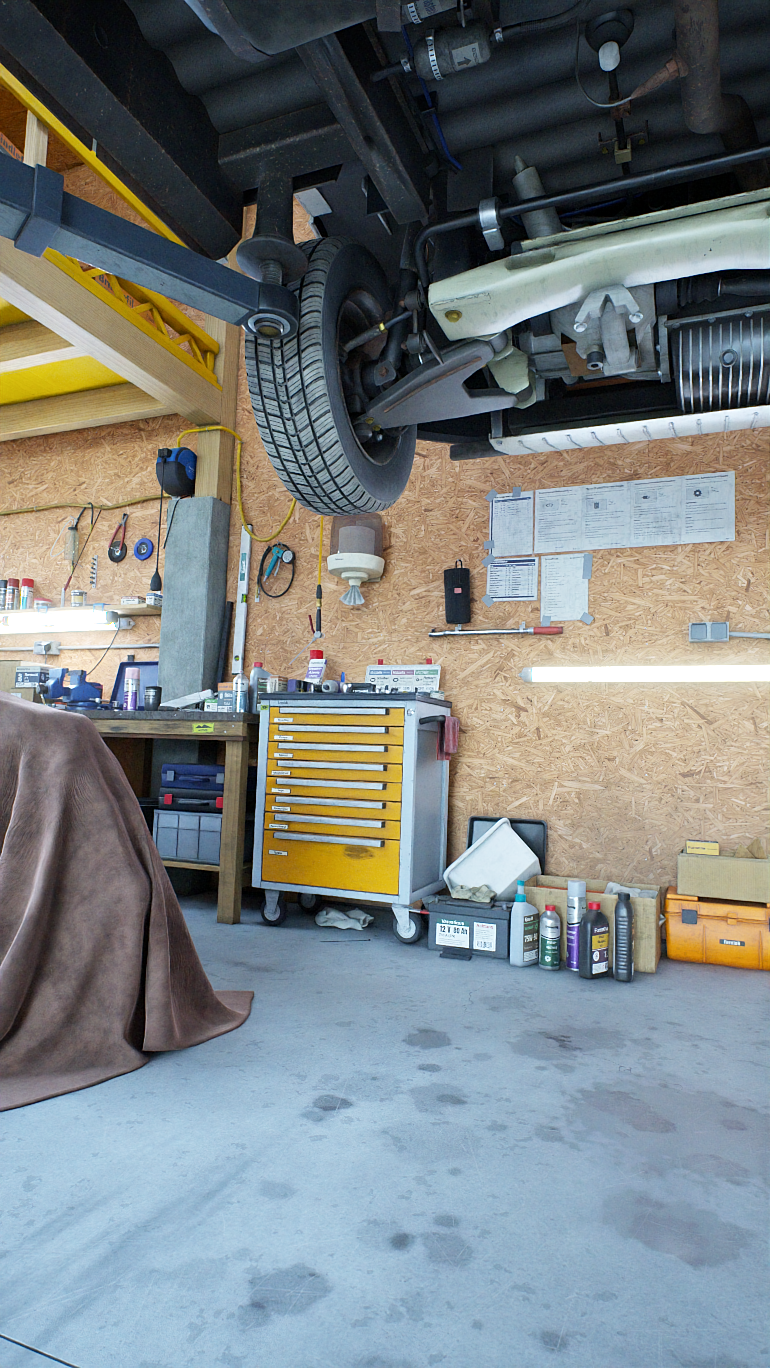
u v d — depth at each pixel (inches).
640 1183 53.76
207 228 60.97
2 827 72.94
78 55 47.13
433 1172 54.25
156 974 73.82
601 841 131.08
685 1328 40.08
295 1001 90.26
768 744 122.97
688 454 131.64
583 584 136.13
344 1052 75.41
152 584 156.34
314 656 143.83
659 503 132.57
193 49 54.15
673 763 127.97
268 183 61.28
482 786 139.61
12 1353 36.90
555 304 64.29
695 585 129.27
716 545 128.62
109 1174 52.56
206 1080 67.96
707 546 129.13
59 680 141.21
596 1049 78.51
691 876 116.04
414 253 63.04
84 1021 71.02
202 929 124.45
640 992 98.57
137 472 176.24
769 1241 47.69
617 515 135.02
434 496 148.38
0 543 190.31
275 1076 69.30
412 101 55.50
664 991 99.36
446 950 113.66
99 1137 57.46
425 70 47.72
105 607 165.82
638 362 70.93
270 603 159.82
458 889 119.13
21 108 175.47
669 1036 83.00
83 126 50.74
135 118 51.77
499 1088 68.43
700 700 127.32
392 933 126.29
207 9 39.18
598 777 132.23
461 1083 69.20
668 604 130.59
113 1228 46.71
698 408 77.11
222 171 60.94
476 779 140.14
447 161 63.53
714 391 73.49
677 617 129.86
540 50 53.29
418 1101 65.30
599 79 55.40
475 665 142.20
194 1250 44.93
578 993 97.22
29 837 71.75
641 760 129.88
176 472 159.39
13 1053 67.61
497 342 69.08
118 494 177.73
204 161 58.79
